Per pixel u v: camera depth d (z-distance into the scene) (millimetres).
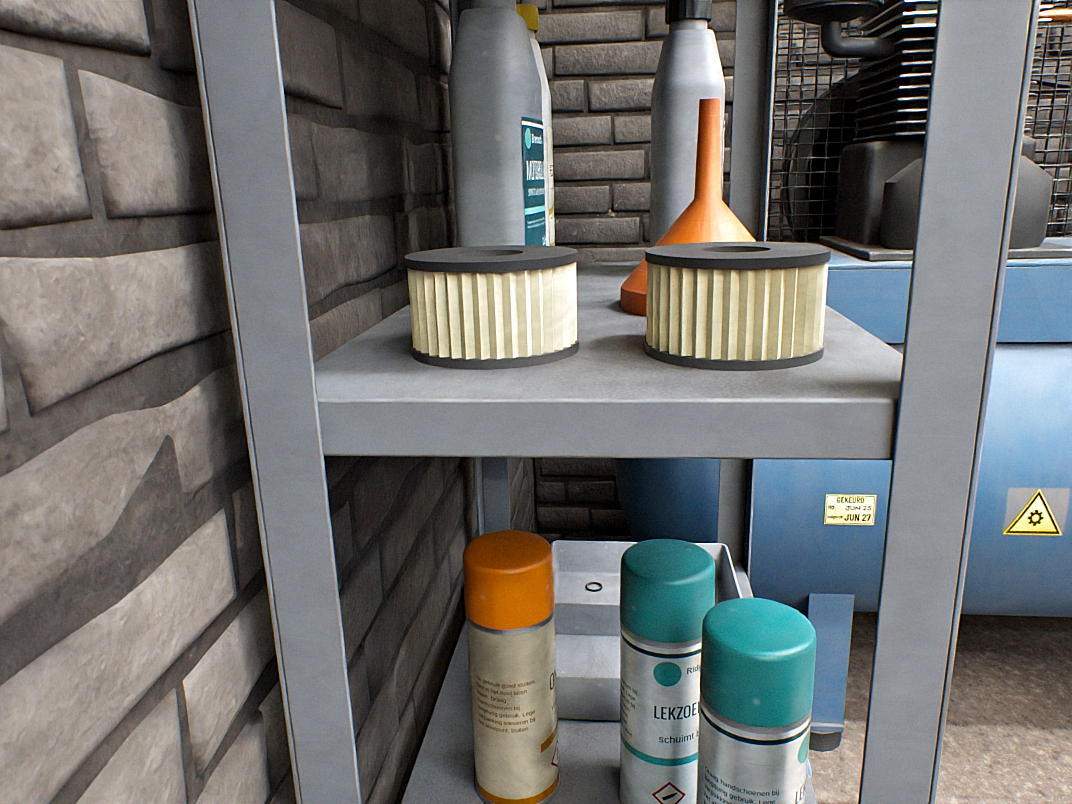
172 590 333
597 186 1544
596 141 1518
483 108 569
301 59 464
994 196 302
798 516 1000
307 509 368
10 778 245
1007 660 1324
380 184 619
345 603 541
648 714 543
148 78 322
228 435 385
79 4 275
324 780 411
